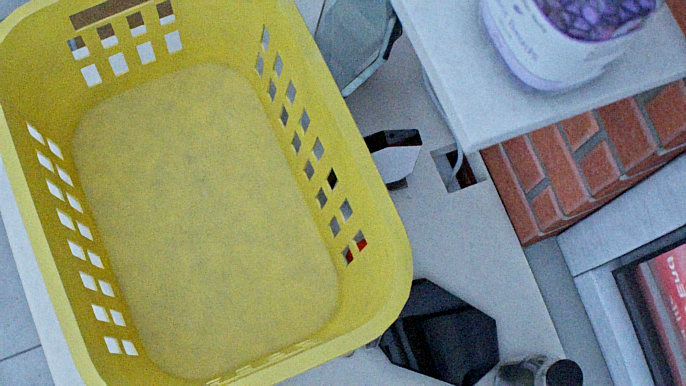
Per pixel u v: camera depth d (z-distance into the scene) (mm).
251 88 952
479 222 926
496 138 457
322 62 728
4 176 937
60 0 743
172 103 950
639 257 820
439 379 870
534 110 455
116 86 933
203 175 932
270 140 940
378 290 734
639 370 845
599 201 736
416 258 918
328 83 724
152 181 931
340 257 876
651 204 683
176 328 899
